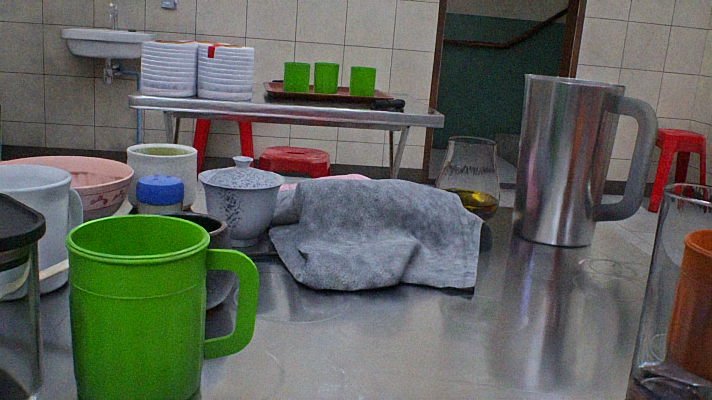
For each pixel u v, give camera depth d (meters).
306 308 0.558
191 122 4.182
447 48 5.582
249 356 0.471
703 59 4.364
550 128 0.752
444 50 5.584
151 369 0.383
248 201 0.663
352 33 4.134
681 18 4.294
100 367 0.381
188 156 0.778
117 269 0.363
